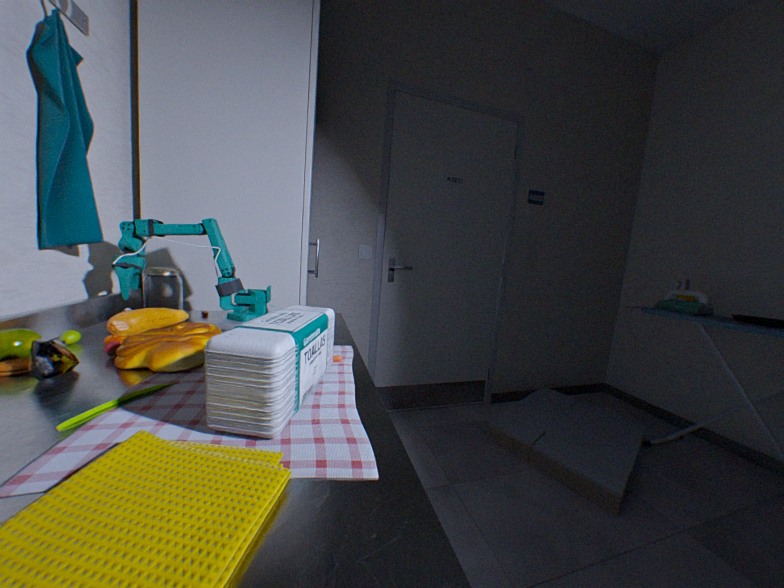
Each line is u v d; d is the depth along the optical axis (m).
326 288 1.648
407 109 1.632
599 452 1.443
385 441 0.293
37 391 0.325
